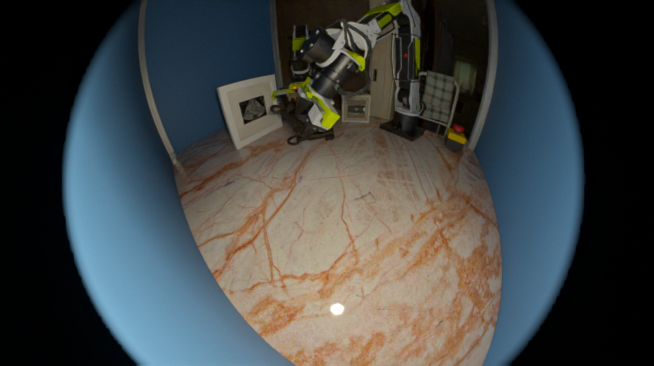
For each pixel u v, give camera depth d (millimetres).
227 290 144
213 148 480
